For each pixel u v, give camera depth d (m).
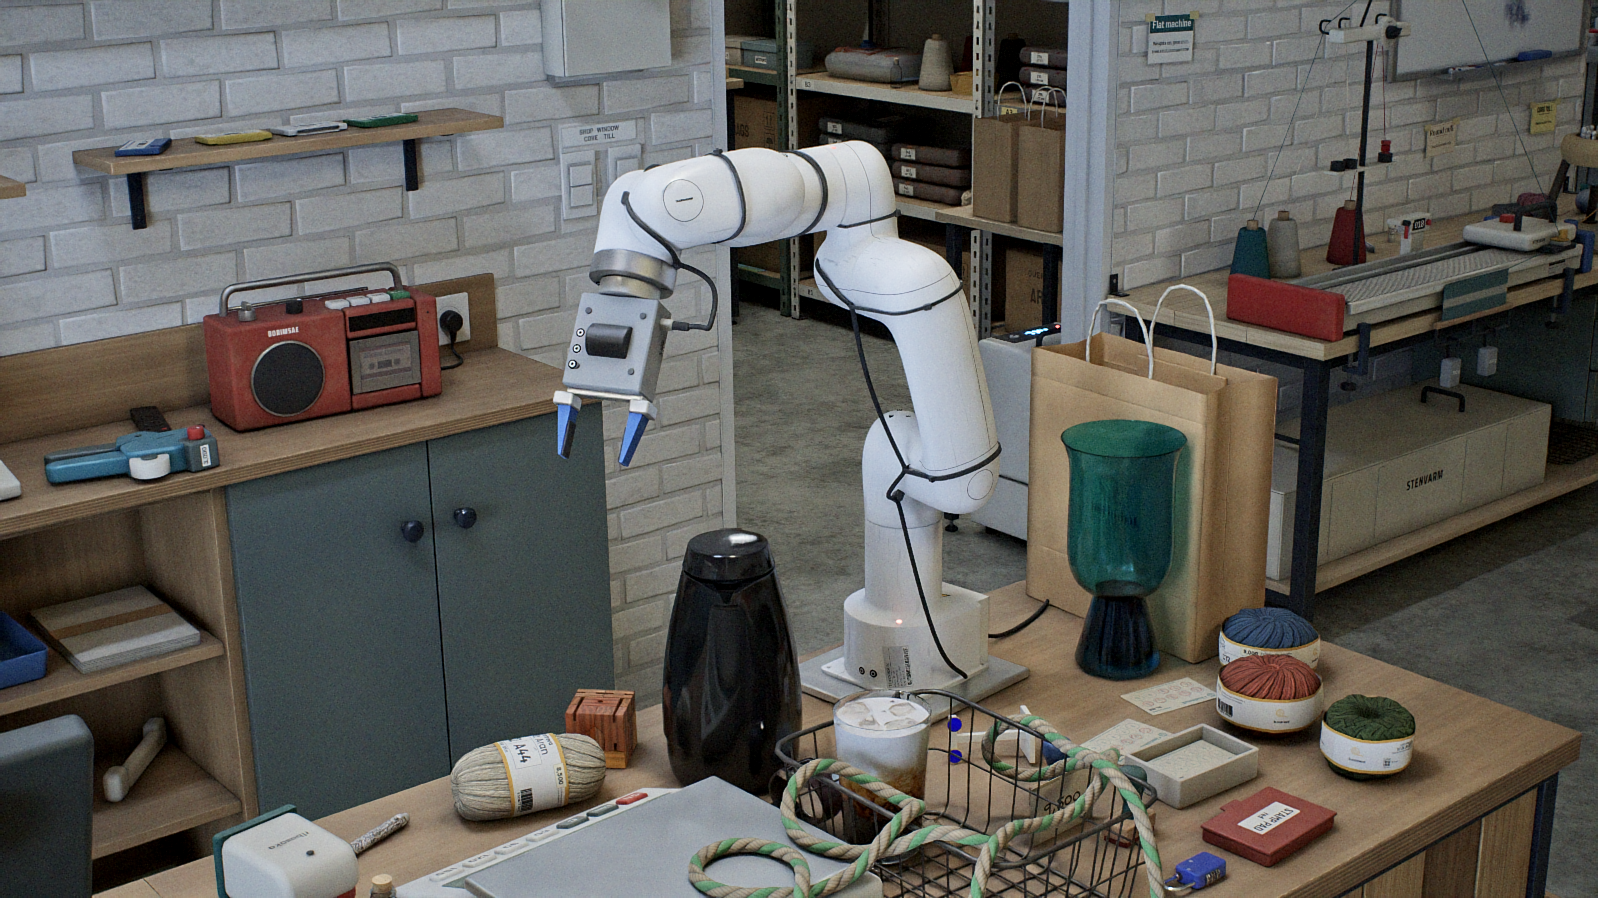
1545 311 4.872
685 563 1.823
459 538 3.121
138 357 3.058
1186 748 1.895
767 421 6.153
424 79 3.285
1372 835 1.762
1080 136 4.418
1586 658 4.339
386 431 2.989
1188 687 2.068
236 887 1.419
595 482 3.266
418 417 3.058
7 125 2.869
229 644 2.927
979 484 1.911
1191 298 4.448
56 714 3.096
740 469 5.699
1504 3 5.233
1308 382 4.133
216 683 2.994
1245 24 4.595
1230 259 4.751
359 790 3.106
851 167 1.865
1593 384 4.813
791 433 6.029
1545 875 2.009
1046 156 4.652
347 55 3.186
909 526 2.004
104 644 2.884
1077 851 1.687
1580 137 4.936
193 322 3.121
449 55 3.306
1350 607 4.642
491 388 3.211
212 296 3.133
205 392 3.141
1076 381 2.188
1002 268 6.759
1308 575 4.248
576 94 3.478
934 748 1.811
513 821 1.809
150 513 3.070
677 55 3.597
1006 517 5.052
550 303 3.541
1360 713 1.886
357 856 1.750
